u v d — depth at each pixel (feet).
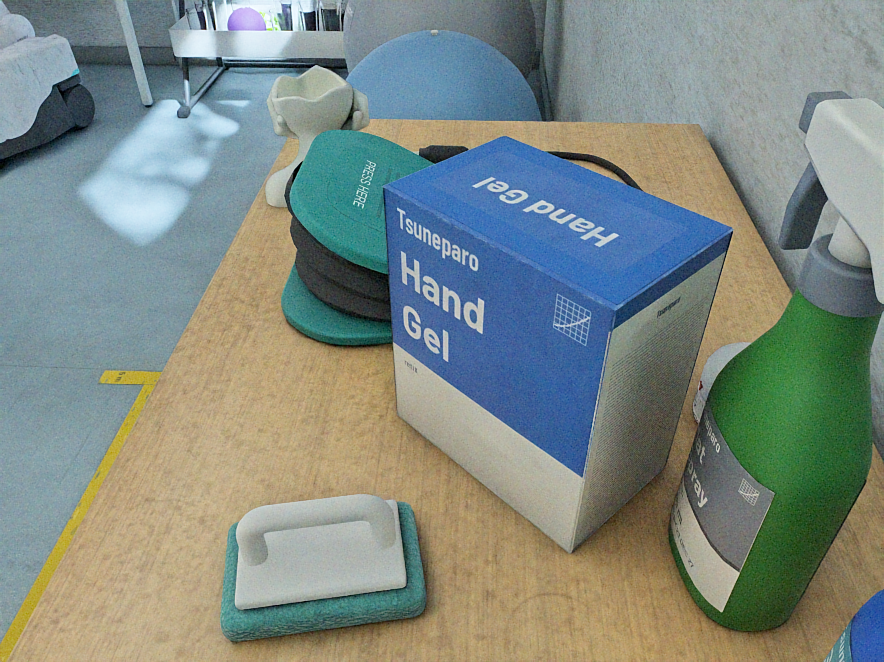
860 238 0.871
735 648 1.246
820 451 1.003
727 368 1.157
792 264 2.176
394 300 1.471
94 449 5.586
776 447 1.028
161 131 10.309
